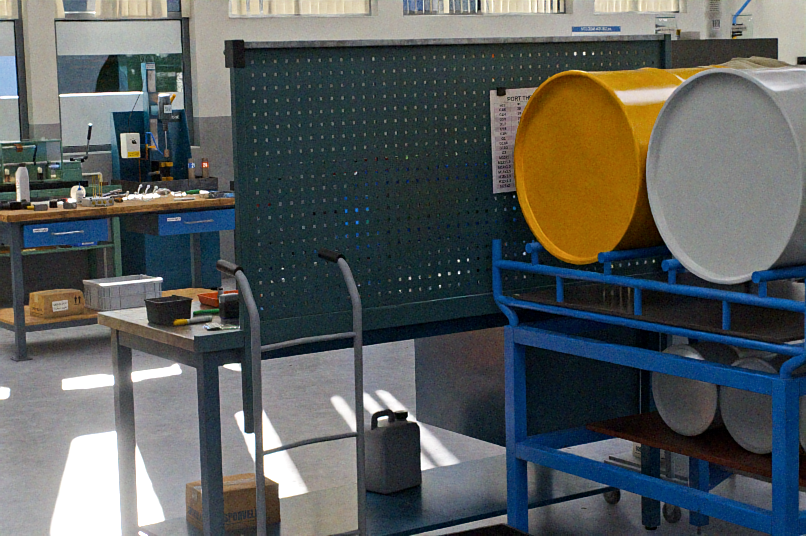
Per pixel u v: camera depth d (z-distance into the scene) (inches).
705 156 175.80
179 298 201.69
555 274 195.66
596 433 212.24
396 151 198.50
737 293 171.23
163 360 372.17
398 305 200.05
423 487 226.54
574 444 210.31
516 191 202.34
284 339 191.44
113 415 314.62
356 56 194.10
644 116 185.83
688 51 229.09
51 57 474.12
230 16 509.50
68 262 482.69
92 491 258.50
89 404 325.57
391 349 378.49
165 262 475.04
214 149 506.13
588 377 222.25
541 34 573.57
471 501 218.74
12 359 377.70
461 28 554.19
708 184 175.81
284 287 191.44
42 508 249.34
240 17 506.93
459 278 205.55
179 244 477.03
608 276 187.85
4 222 377.18
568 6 582.23
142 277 405.39
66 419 312.21
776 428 167.49
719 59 232.55
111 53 489.65
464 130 203.91
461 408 226.15
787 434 166.61
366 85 195.25
